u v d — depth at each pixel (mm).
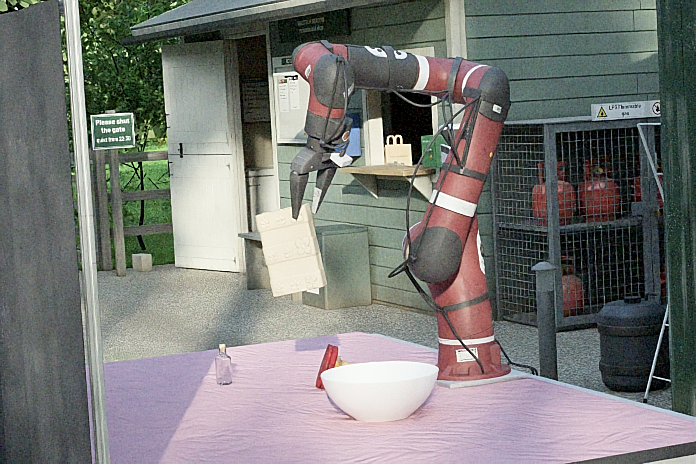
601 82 10590
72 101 2619
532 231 10436
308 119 3585
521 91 10345
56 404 2866
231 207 13911
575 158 10540
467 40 10164
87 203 2636
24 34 2830
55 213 2710
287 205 12843
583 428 3337
